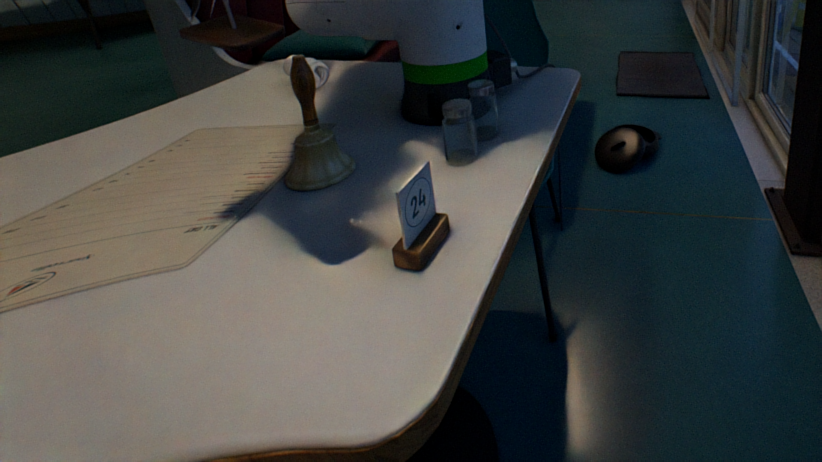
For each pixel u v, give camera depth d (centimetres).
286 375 37.6
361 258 48.1
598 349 120.7
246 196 58.9
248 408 36.2
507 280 143.0
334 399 35.5
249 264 48.3
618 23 418.4
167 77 321.4
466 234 51.0
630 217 168.6
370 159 66.3
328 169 60.9
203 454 34.9
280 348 39.6
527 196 57.5
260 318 42.3
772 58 235.3
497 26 145.9
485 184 59.6
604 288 139.0
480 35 76.9
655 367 115.8
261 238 51.7
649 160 203.6
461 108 61.8
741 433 103.7
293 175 60.6
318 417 34.7
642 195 180.5
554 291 138.5
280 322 41.7
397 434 33.5
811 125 147.4
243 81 96.8
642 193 181.7
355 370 37.2
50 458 37.5
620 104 257.8
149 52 375.7
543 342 123.0
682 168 197.2
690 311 130.6
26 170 70.3
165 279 48.1
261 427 35.0
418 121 75.7
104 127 80.2
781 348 120.2
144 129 78.4
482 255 48.0
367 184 60.5
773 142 207.4
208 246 51.1
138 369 40.7
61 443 38.0
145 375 40.1
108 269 50.5
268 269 47.4
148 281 48.2
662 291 137.4
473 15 74.7
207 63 172.9
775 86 309.0
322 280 45.6
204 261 49.4
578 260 149.8
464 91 75.9
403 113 78.1
